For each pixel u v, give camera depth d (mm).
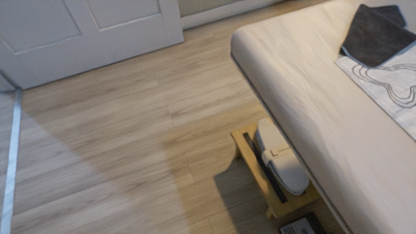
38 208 1074
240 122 1252
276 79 501
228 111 1296
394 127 416
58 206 1072
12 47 1293
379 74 481
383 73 482
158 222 1006
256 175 903
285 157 871
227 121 1261
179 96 1378
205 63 1513
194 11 1656
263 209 1005
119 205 1056
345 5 621
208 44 1613
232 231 967
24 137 1295
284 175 834
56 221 1036
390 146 397
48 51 1362
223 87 1393
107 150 1214
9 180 1157
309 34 567
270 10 1780
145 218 1018
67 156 1211
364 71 489
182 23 1677
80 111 1368
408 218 337
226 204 1027
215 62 1512
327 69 502
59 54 1397
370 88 464
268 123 956
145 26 1454
